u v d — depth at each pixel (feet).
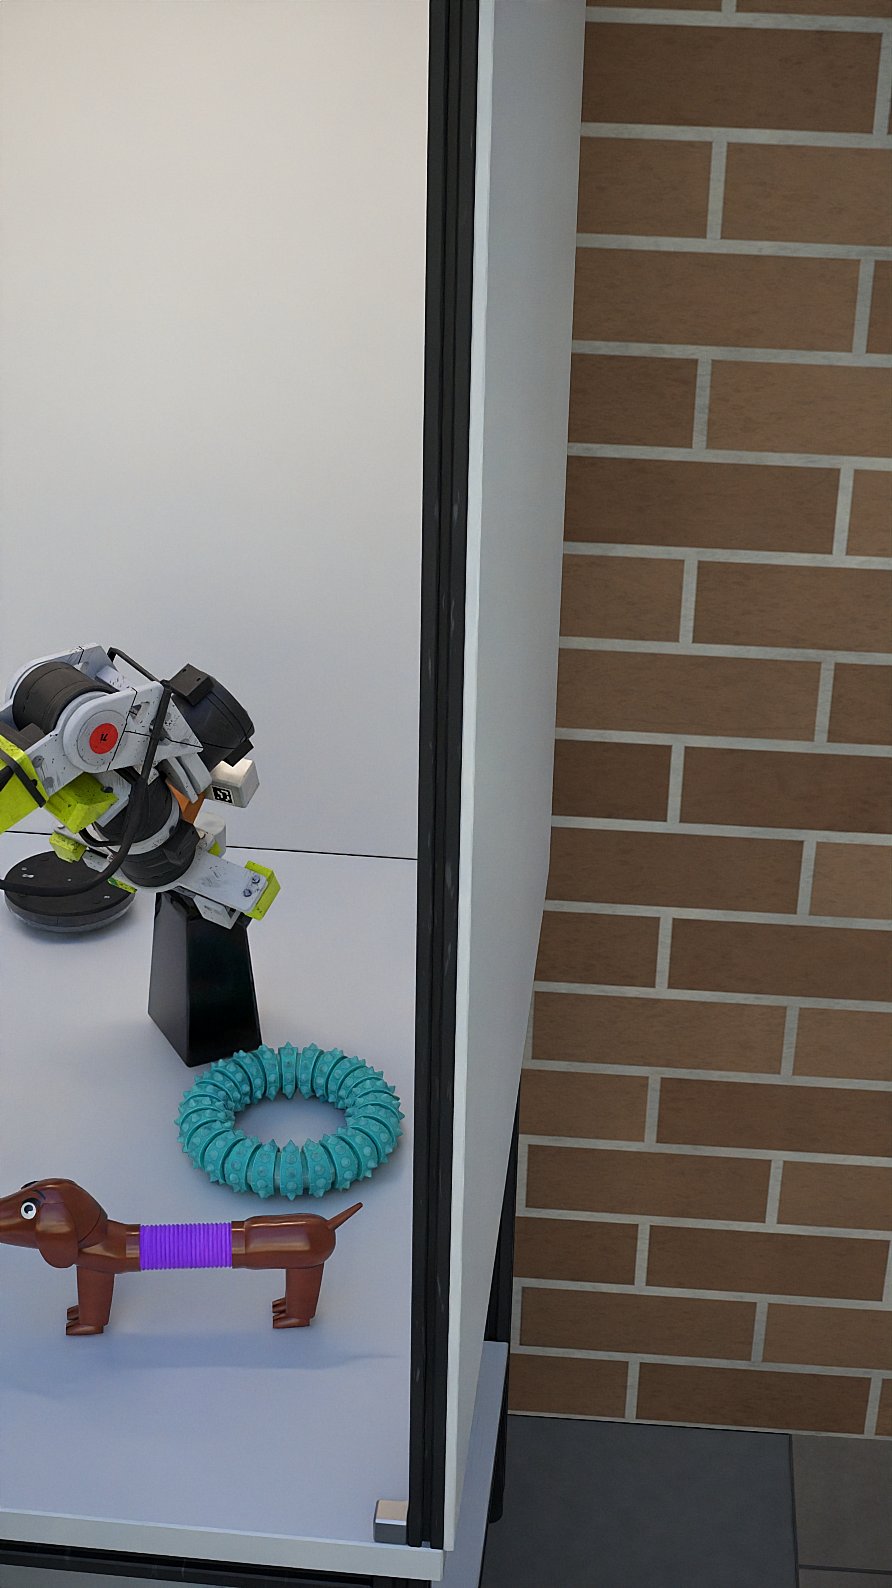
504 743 4.406
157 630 6.497
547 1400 8.104
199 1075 5.825
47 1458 4.695
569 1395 8.086
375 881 6.636
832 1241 7.692
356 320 6.035
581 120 6.107
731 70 6.016
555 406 5.422
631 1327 7.926
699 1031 7.361
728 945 7.210
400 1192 5.444
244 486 6.276
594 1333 7.951
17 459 6.307
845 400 6.392
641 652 6.786
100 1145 5.576
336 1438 4.758
